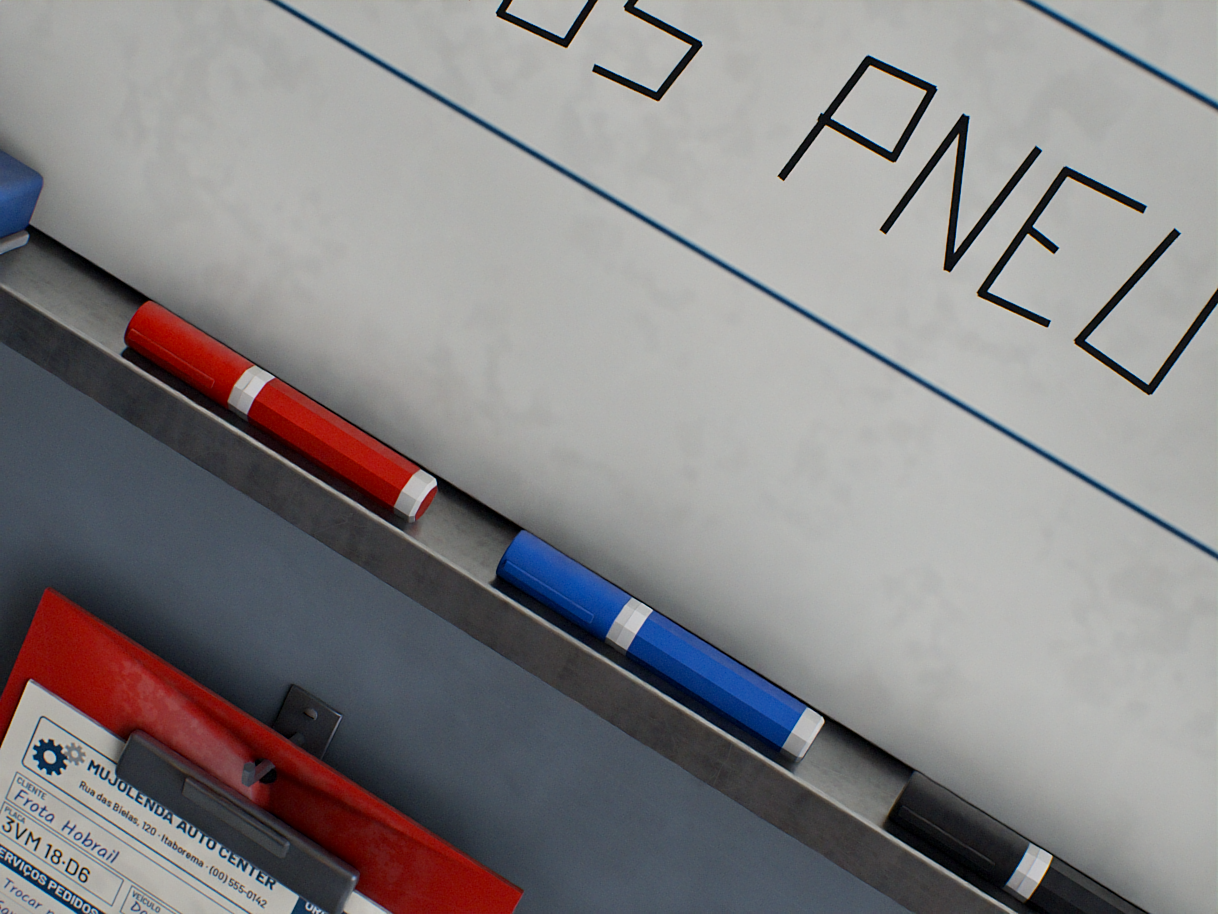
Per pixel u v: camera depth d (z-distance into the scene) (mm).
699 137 835
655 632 854
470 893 938
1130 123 785
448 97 862
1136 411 813
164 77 898
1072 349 814
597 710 840
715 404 863
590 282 865
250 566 965
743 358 854
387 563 851
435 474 911
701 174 839
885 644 869
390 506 873
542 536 903
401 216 882
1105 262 801
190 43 890
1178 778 847
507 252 873
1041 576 842
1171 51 774
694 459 872
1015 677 856
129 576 986
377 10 861
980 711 864
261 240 905
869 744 889
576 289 868
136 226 921
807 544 868
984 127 801
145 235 921
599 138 848
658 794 934
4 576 1007
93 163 919
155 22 892
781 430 858
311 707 973
